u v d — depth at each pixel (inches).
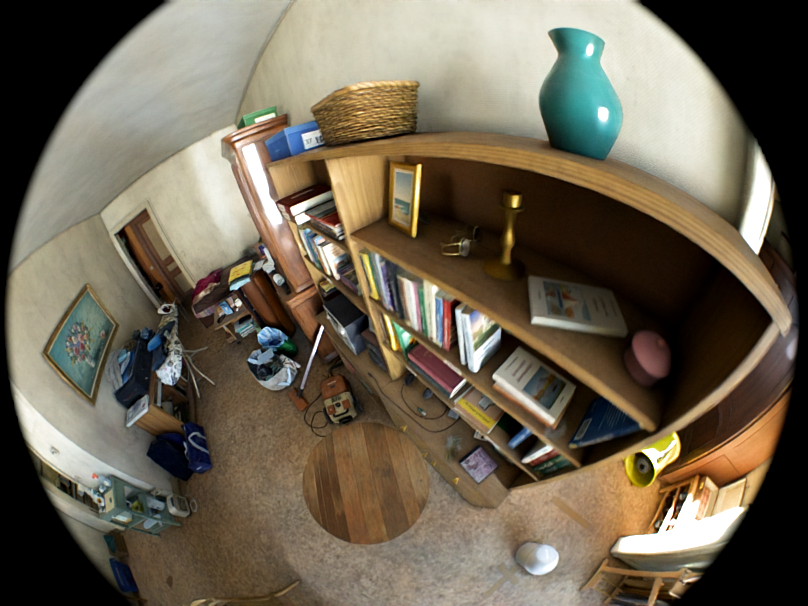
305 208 37.04
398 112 14.82
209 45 12.92
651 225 8.99
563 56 4.19
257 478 60.48
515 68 9.54
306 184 45.01
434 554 42.23
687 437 30.66
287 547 43.85
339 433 55.63
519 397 18.34
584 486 45.73
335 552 43.89
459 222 23.66
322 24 14.66
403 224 22.88
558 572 28.83
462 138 10.26
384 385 48.66
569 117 5.91
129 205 69.61
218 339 113.08
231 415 78.70
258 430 73.87
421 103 17.81
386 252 20.85
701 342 5.71
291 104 35.33
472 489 32.45
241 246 144.68
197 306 112.72
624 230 10.98
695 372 5.44
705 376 4.41
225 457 65.38
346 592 34.05
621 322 11.14
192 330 123.78
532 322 13.02
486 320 19.64
